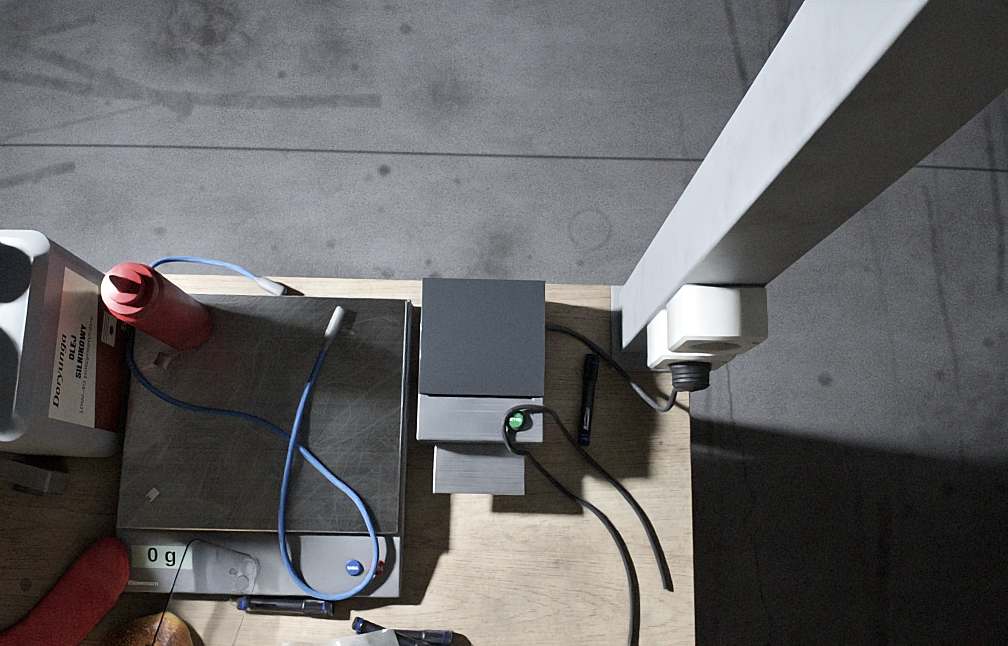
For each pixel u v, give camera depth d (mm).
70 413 863
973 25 332
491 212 1951
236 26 2028
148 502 949
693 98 2007
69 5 2035
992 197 1972
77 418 878
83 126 1978
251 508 949
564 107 2000
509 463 958
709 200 627
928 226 1957
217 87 1999
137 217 1939
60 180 1953
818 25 424
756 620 1795
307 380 975
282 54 2016
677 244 727
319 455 960
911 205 1966
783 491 1844
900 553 1823
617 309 1036
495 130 1988
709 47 2032
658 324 811
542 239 1941
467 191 1960
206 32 2024
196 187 1954
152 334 891
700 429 1866
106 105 1988
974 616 1800
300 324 987
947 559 1822
